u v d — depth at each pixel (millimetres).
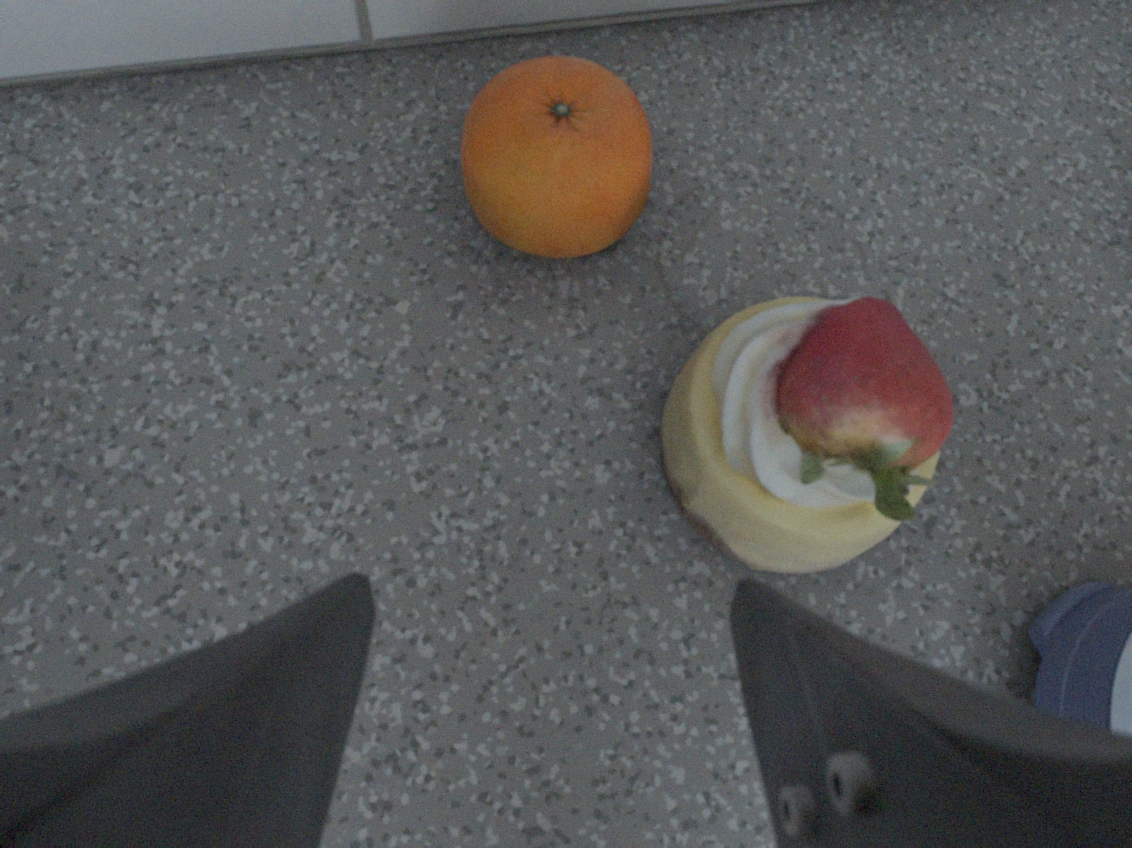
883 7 340
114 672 226
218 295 268
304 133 292
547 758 229
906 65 330
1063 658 230
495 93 251
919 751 76
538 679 236
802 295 288
